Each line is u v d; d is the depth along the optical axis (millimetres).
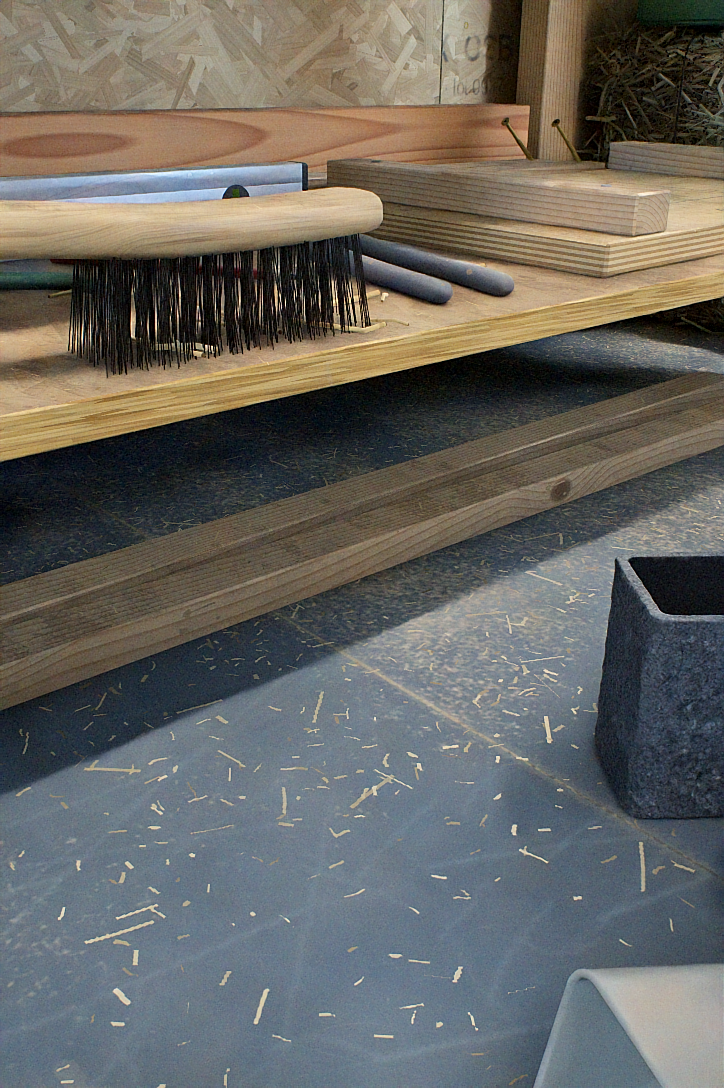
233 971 411
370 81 1214
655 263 702
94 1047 378
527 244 703
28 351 482
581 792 515
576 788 518
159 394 438
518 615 679
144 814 495
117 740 548
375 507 797
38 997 398
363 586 714
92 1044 379
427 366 1233
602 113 1449
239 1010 394
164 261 464
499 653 635
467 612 682
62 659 587
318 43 1151
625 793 497
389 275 616
